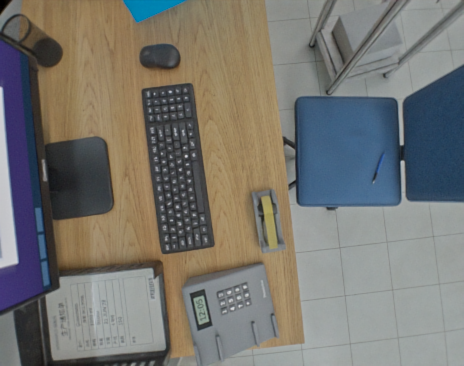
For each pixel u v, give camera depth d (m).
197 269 0.551
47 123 0.564
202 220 0.535
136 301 0.542
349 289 1.287
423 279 1.289
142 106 0.566
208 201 0.546
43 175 0.425
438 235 1.299
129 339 0.538
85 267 0.551
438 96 0.687
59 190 0.546
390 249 1.296
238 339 0.498
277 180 0.559
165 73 0.569
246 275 0.518
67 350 0.537
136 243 0.553
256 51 0.571
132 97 0.567
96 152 0.549
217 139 0.563
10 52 0.388
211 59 0.570
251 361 1.272
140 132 0.563
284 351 1.274
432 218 1.302
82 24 0.574
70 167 0.548
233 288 0.503
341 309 1.283
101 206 0.544
